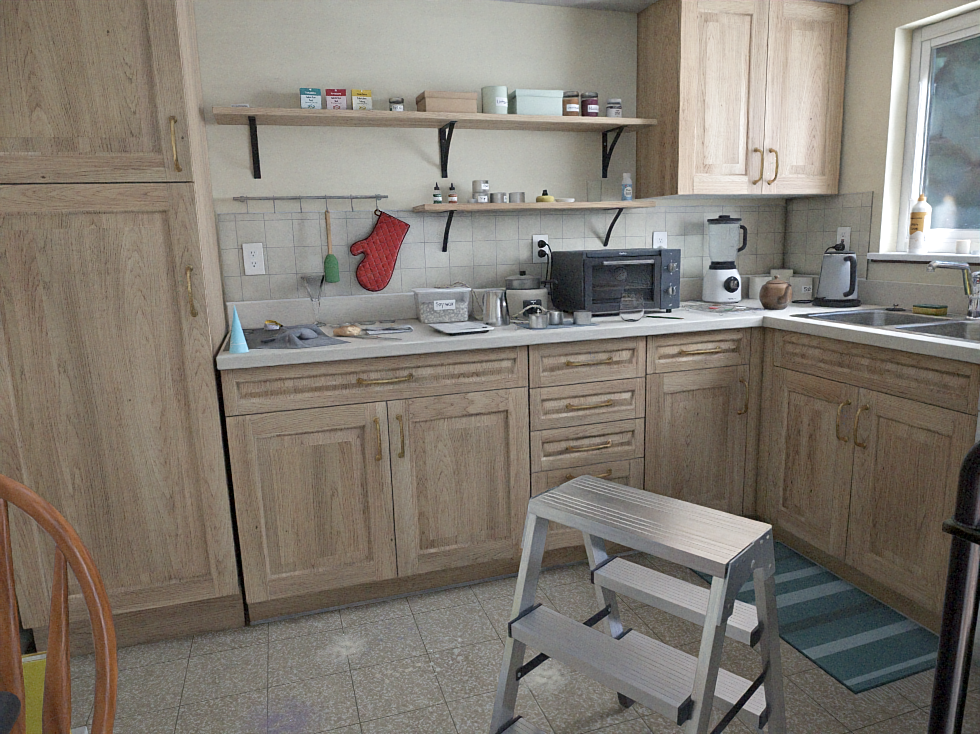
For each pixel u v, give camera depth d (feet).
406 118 7.794
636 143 9.453
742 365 8.316
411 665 6.422
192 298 6.106
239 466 6.636
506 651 4.519
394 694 6.014
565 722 5.606
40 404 5.994
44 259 5.807
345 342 6.914
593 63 9.077
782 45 8.709
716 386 8.254
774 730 4.619
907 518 6.571
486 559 7.678
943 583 6.243
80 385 6.070
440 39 8.402
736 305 8.869
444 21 8.378
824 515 7.636
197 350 6.327
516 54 8.732
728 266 9.563
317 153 8.190
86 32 5.608
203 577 6.720
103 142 5.800
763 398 8.453
